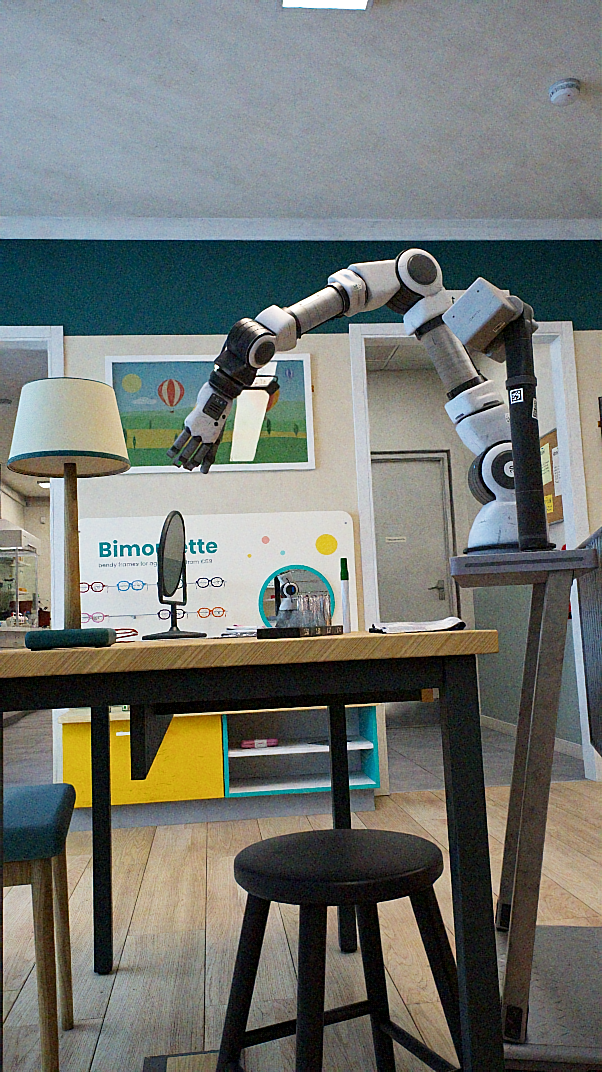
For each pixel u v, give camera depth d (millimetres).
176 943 2196
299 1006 1077
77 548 1115
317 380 4170
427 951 1170
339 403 4168
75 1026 1760
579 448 4251
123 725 3537
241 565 3993
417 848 1235
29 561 11766
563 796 3775
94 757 2070
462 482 6661
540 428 5151
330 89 3199
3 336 4031
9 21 2786
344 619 1621
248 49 2962
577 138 3606
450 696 1065
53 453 1055
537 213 4247
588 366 4318
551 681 1323
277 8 2728
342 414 4163
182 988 1919
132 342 4101
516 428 1408
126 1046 1664
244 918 1257
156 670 1038
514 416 1412
